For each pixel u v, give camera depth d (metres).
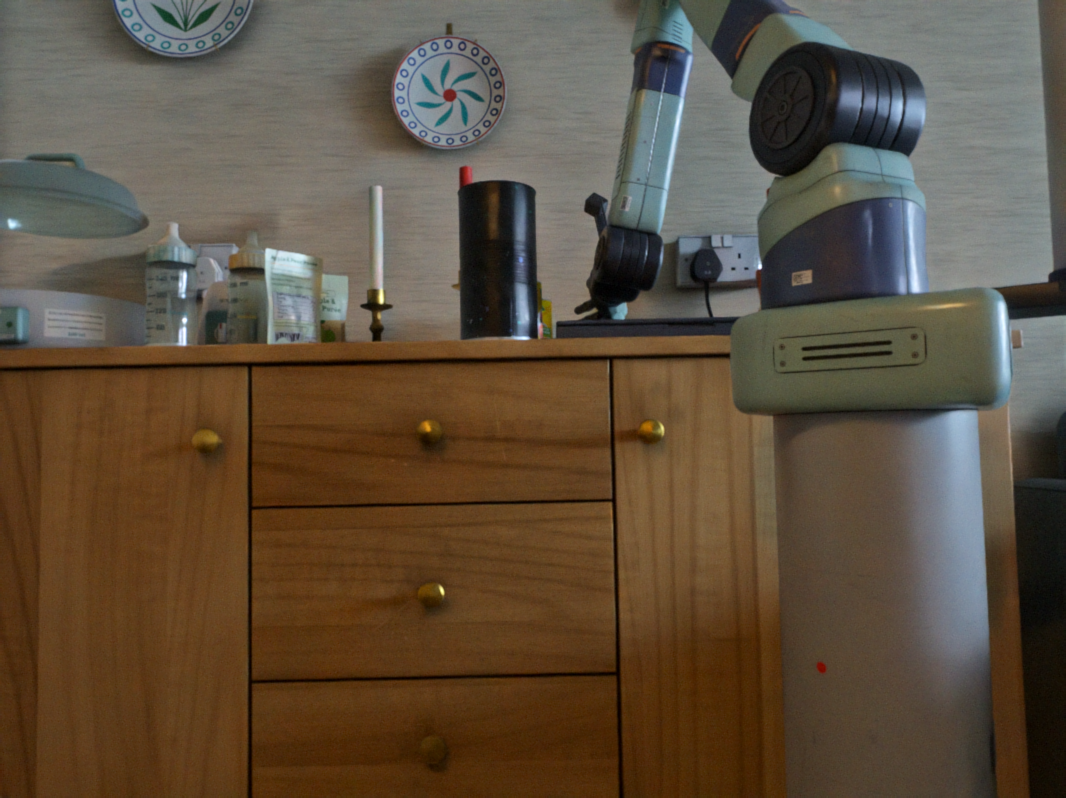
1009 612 0.892
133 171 1.331
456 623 0.886
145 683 0.879
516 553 0.891
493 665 0.884
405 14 1.351
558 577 0.890
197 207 1.329
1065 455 1.257
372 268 1.244
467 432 0.899
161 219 1.327
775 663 0.887
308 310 0.974
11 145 1.332
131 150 1.333
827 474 0.637
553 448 0.898
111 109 1.337
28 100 1.336
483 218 0.934
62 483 0.891
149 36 1.323
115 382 0.898
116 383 0.898
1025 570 1.214
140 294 1.319
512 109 1.343
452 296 1.324
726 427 0.902
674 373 0.905
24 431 0.894
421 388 0.901
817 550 0.642
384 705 0.880
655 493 0.897
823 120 0.658
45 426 0.895
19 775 0.872
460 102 1.330
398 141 1.338
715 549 0.894
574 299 1.325
